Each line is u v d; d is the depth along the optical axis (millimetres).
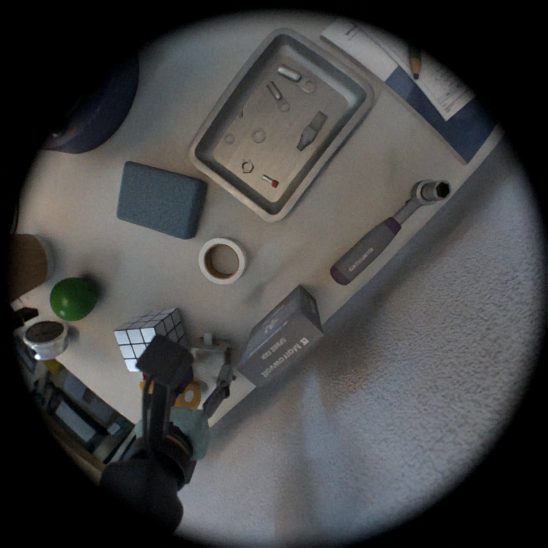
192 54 227
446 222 308
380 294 328
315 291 290
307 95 230
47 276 300
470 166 238
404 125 233
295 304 236
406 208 243
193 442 166
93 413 931
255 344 241
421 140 236
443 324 200
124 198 252
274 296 296
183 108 244
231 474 297
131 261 297
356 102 225
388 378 210
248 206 246
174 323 296
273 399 365
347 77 208
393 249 270
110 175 269
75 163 267
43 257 282
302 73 224
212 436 452
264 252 282
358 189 255
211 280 276
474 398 134
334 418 229
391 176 249
